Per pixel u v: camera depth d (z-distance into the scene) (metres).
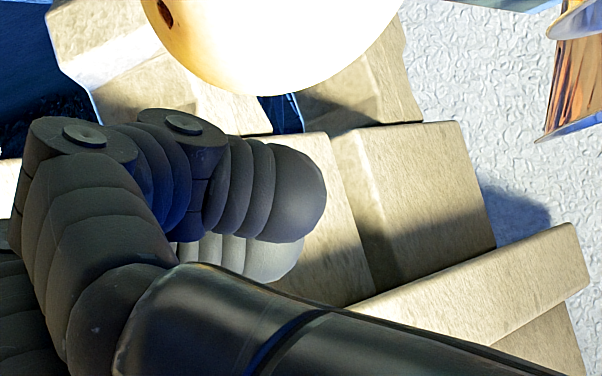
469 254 1.054
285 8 0.415
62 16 0.755
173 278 0.166
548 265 1.060
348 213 0.877
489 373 0.157
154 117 0.220
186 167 0.214
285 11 0.415
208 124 0.224
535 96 1.200
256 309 0.163
